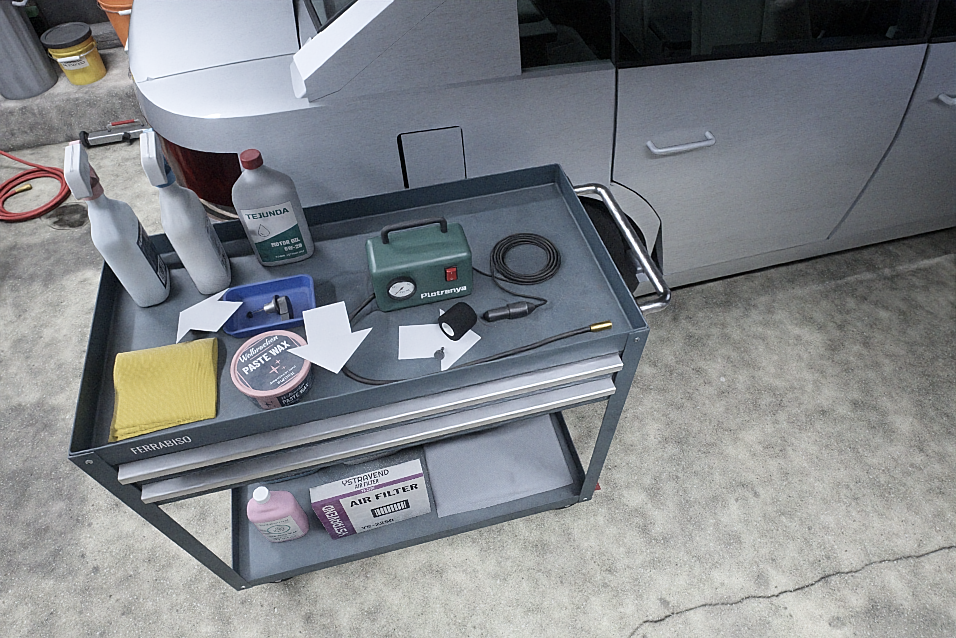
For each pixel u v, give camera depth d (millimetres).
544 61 1485
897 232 1992
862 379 1896
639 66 1279
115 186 2536
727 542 1584
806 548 1570
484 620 1473
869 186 1696
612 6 1221
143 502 969
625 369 1037
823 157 1549
